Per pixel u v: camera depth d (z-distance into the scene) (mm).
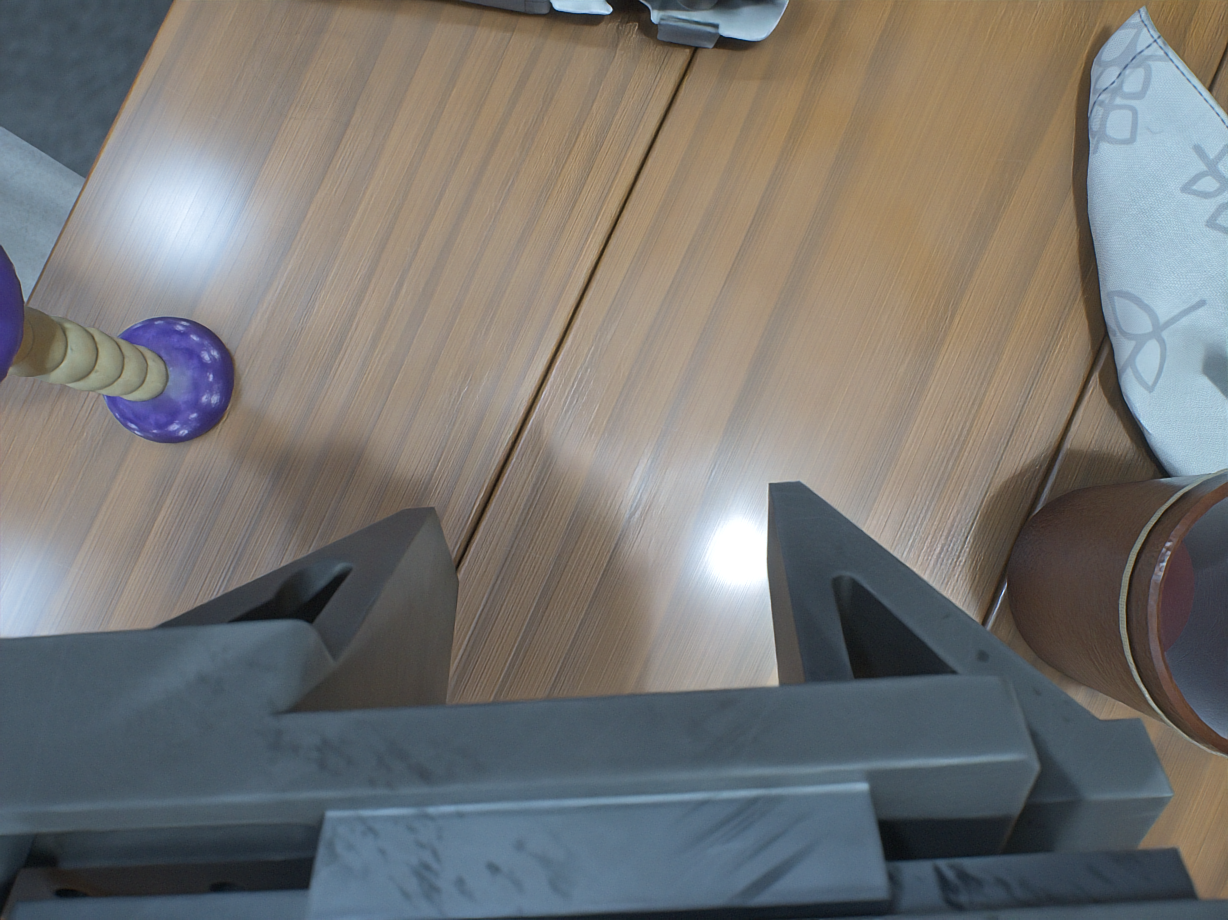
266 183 323
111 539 317
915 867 70
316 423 320
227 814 71
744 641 321
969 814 73
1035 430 326
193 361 305
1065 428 329
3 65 639
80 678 79
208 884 81
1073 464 326
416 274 323
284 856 77
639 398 323
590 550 321
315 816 72
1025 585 305
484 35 327
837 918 66
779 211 327
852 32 330
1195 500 235
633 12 328
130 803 70
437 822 70
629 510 322
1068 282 328
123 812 71
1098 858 69
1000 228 328
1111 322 314
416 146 324
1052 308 328
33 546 316
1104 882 68
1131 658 241
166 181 322
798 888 64
